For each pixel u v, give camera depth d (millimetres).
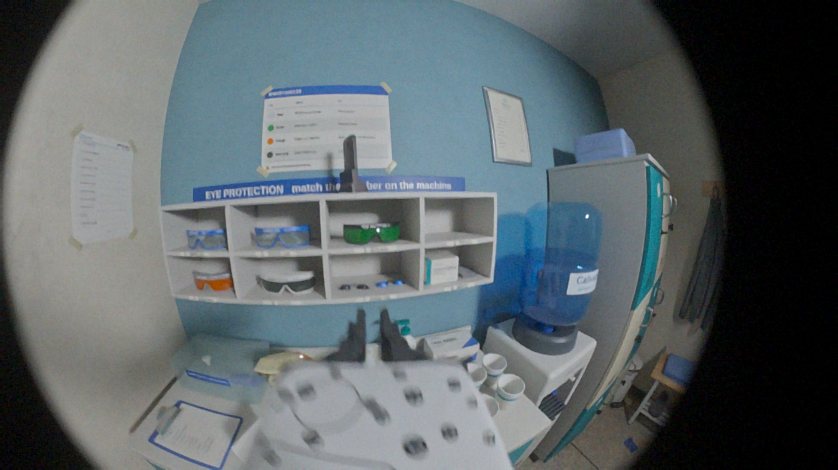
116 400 182
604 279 415
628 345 310
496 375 401
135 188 407
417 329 669
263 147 563
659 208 270
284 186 567
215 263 562
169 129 509
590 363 387
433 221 633
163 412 246
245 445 230
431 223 633
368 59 576
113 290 298
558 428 393
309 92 565
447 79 612
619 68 518
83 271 212
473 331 703
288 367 99
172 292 400
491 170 657
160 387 354
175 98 500
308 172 587
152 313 430
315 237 595
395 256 627
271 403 60
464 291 679
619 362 310
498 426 280
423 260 468
